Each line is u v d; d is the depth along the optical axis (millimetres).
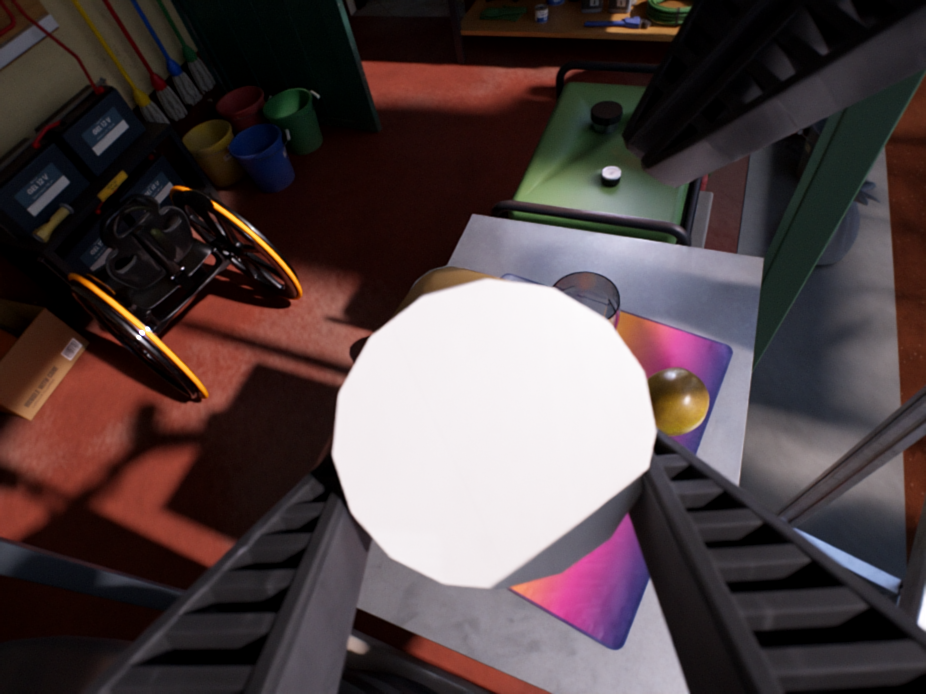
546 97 2767
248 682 70
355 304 2174
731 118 139
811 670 63
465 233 903
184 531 1739
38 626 1637
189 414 2003
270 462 1831
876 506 1441
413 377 99
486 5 3070
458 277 152
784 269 812
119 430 2016
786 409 1637
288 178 2678
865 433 1555
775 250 802
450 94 2932
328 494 112
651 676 515
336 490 109
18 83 2108
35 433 2077
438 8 3556
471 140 2664
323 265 2334
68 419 2089
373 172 2649
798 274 810
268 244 1838
